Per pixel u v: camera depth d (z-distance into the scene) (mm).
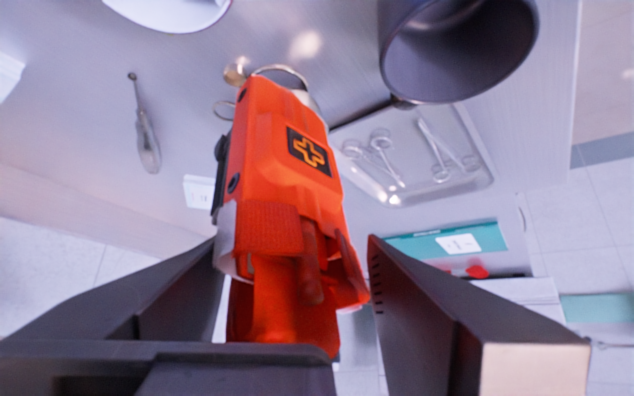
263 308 107
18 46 309
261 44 294
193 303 96
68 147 469
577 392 60
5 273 515
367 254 134
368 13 262
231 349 55
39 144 465
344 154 439
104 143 455
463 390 65
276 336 107
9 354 52
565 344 59
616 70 1378
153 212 690
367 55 299
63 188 583
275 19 271
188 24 190
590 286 1593
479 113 363
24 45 307
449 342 68
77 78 343
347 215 654
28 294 533
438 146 423
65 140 453
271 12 265
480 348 59
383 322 111
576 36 273
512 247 855
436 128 390
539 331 62
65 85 354
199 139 435
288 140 158
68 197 586
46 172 544
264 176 139
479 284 1134
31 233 554
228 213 117
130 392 54
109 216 638
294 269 131
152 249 697
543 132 388
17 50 313
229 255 118
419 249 869
